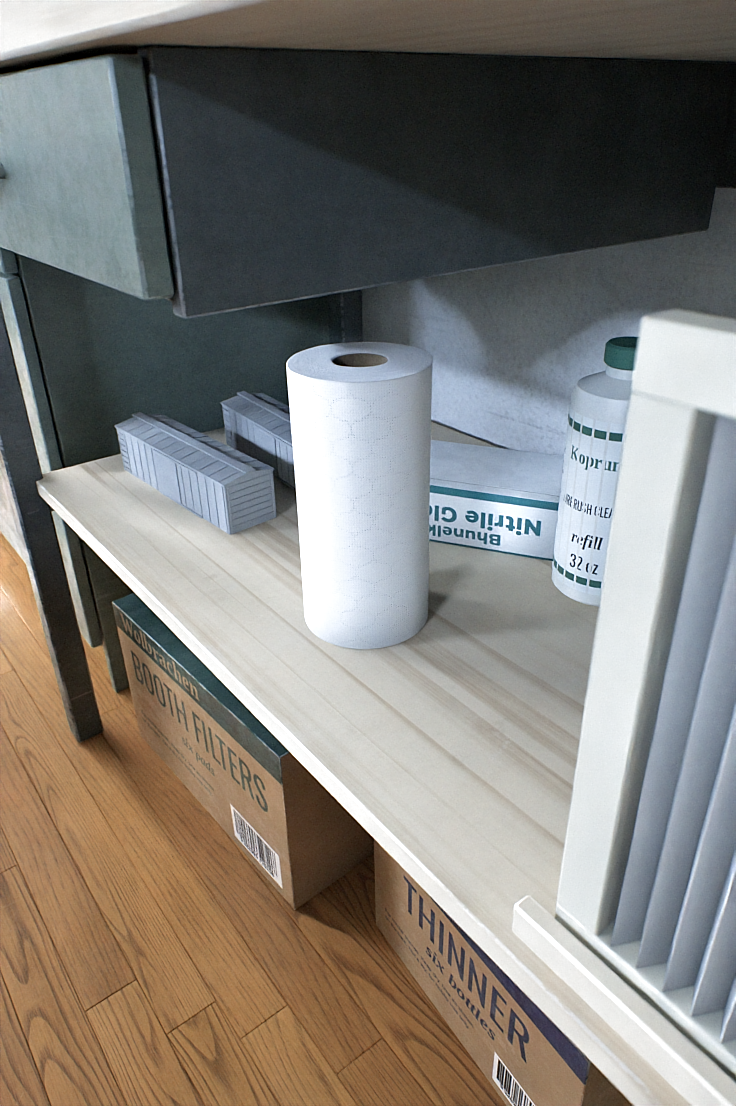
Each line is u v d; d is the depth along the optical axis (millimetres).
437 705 595
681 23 340
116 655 1249
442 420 1180
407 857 480
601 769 354
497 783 525
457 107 494
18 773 1124
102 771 1123
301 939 887
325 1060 773
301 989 836
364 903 926
